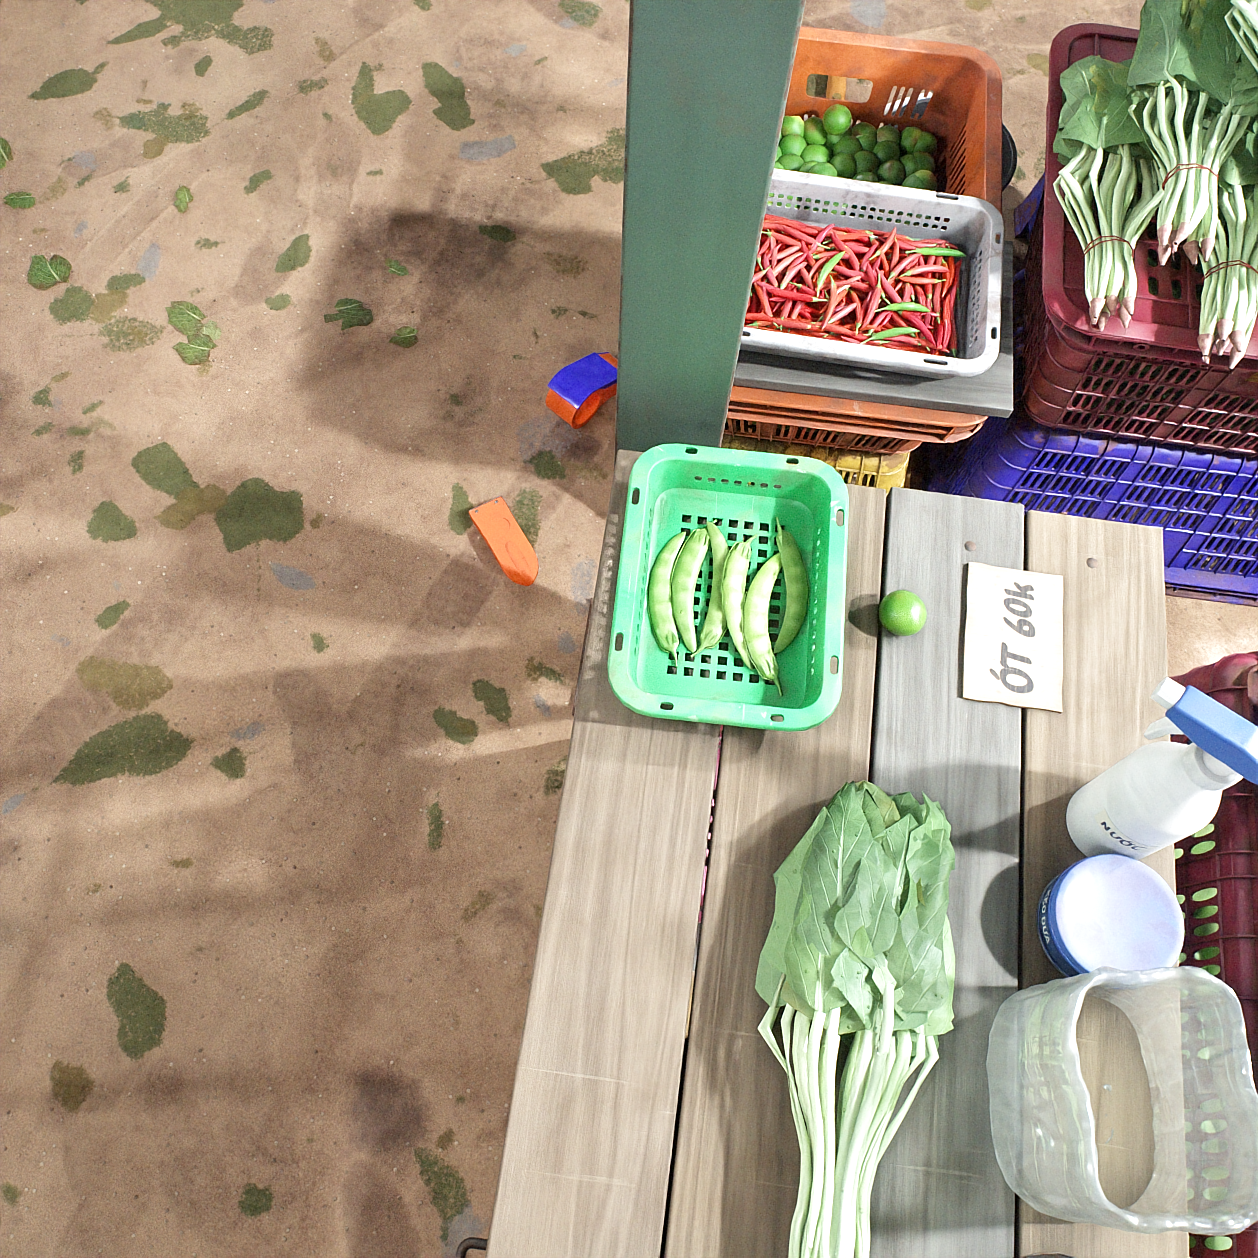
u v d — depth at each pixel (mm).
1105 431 1600
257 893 1666
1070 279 1337
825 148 1693
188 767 1733
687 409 1073
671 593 1042
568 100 2243
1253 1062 1000
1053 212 1372
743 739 1004
